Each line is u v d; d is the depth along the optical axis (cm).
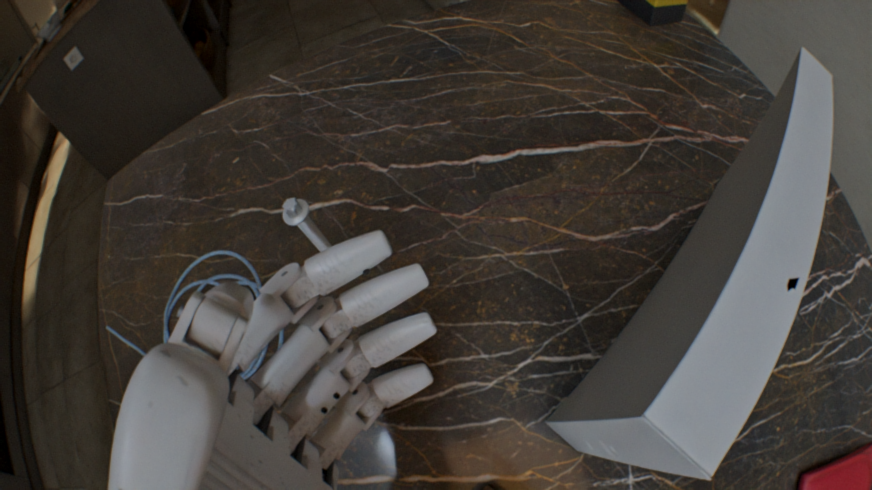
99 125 118.0
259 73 162.5
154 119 135.3
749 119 31.6
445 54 38.0
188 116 144.9
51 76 80.4
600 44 37.1
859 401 17.4
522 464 22.2
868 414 16.2
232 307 8.5
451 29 39.9
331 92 37.3
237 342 7.4
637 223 28.2
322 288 13.5
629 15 39.5
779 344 8.0
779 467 18.1
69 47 78.3
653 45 36.8
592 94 33.9
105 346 28.2
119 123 124.7
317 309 14.7
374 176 32.2
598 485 20.9
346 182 32.3
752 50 48.3
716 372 8.1
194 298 7.3
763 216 9.7
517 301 26.8
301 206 20.1
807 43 34.0
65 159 174.4
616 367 16.5
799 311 23.1
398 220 30.3
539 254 28.0
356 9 175.8
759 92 33.2
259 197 32.8
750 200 12.1
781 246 9.2
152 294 30.0
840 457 15.8
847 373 19.3
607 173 30.2
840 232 25.0
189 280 30.1
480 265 28.1
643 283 26.2
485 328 26.2
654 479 20.4
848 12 20.0
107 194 36.9
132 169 37.7
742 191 15.0
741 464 19.3
